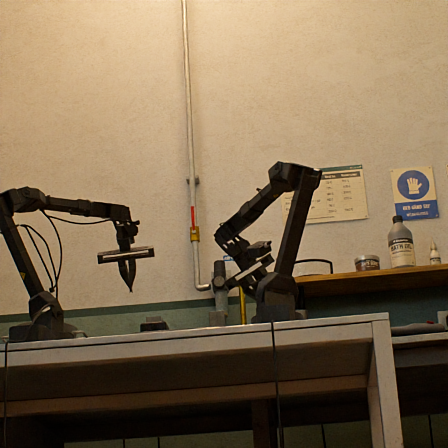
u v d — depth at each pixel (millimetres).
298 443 3284
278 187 2454
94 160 3754
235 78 3833
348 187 3614
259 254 2532
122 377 2420
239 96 3801
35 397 2562
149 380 2459
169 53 3903
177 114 3796
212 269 3545
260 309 2200
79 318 3520
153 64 3891
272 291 2620
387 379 2064
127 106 3829
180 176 3695
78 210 2597
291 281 2397
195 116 3786
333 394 3023
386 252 3510
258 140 3723
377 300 3447
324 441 3193
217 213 3626
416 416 3281
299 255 3536
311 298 3471
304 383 2525
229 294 3504
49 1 4054
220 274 3450
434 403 3137
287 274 2395
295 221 2379
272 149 3703
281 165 2403
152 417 3170
